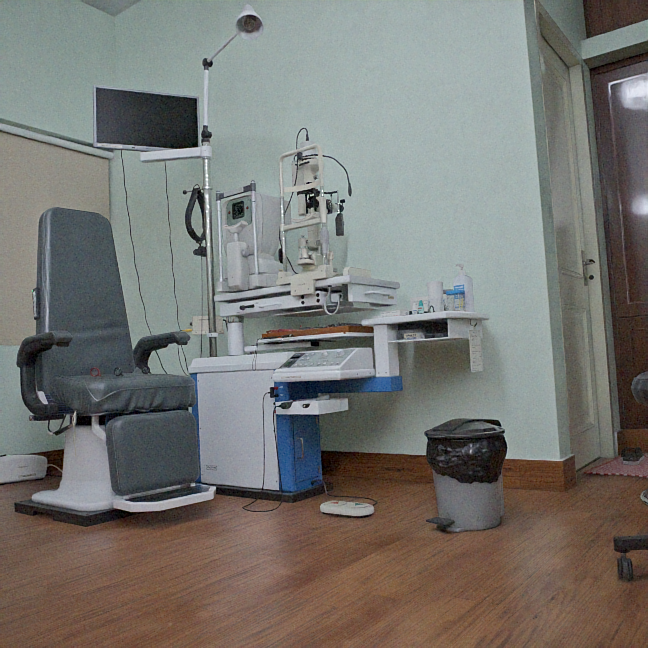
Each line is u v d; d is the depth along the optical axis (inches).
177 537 82.35
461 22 110.08
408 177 115.76
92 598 60.57
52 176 156.82
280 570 66.79
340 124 125.24
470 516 78.09
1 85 145.03
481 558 67.19
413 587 59.61
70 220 113.27
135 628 52.86
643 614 50.02
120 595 61.14
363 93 122.14
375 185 119.99
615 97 134.39
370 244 120.34
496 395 104.76
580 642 45.89
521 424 102.11
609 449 126.38
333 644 48.10
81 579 66.51
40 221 110.70
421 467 112.04
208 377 113.97
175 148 124.81
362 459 119.50
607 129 135.27
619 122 133.82
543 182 103.15
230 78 144.18
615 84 134.43
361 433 120.48
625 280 132.37
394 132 117.76
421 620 51.77
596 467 114.57
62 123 157.14
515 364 102.97
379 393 118.32
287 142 133.39
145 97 123.27
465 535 76.45
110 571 68.94
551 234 104.21
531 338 101.50
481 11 107.86
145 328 160.13
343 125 124.80
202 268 148.03
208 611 56.07
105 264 116.34
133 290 163.49
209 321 119.28
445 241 111.02
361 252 121.52
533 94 103.10
